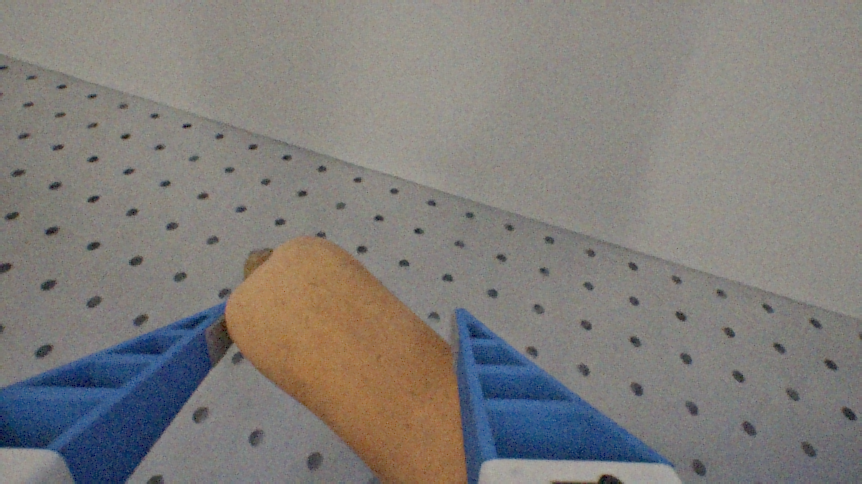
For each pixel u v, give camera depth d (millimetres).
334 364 106
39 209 388
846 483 309
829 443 327
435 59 335
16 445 84
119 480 80
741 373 359
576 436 85
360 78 376
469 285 387
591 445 83
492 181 426
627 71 292
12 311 323
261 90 431
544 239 444
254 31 373
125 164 438
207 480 265
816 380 362
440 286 382
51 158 432
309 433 290
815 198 323
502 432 84
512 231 438
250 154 470
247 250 384
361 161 470
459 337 113
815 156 297
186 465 269
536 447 86
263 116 464
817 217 335
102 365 93
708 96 288
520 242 429
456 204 455
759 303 411
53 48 493
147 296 343
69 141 451
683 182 350
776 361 370
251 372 312
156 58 446
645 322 382
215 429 285
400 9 311
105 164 435
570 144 357
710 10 248
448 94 358
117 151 450
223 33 387
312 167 468
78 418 82
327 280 110
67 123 470
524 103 340
